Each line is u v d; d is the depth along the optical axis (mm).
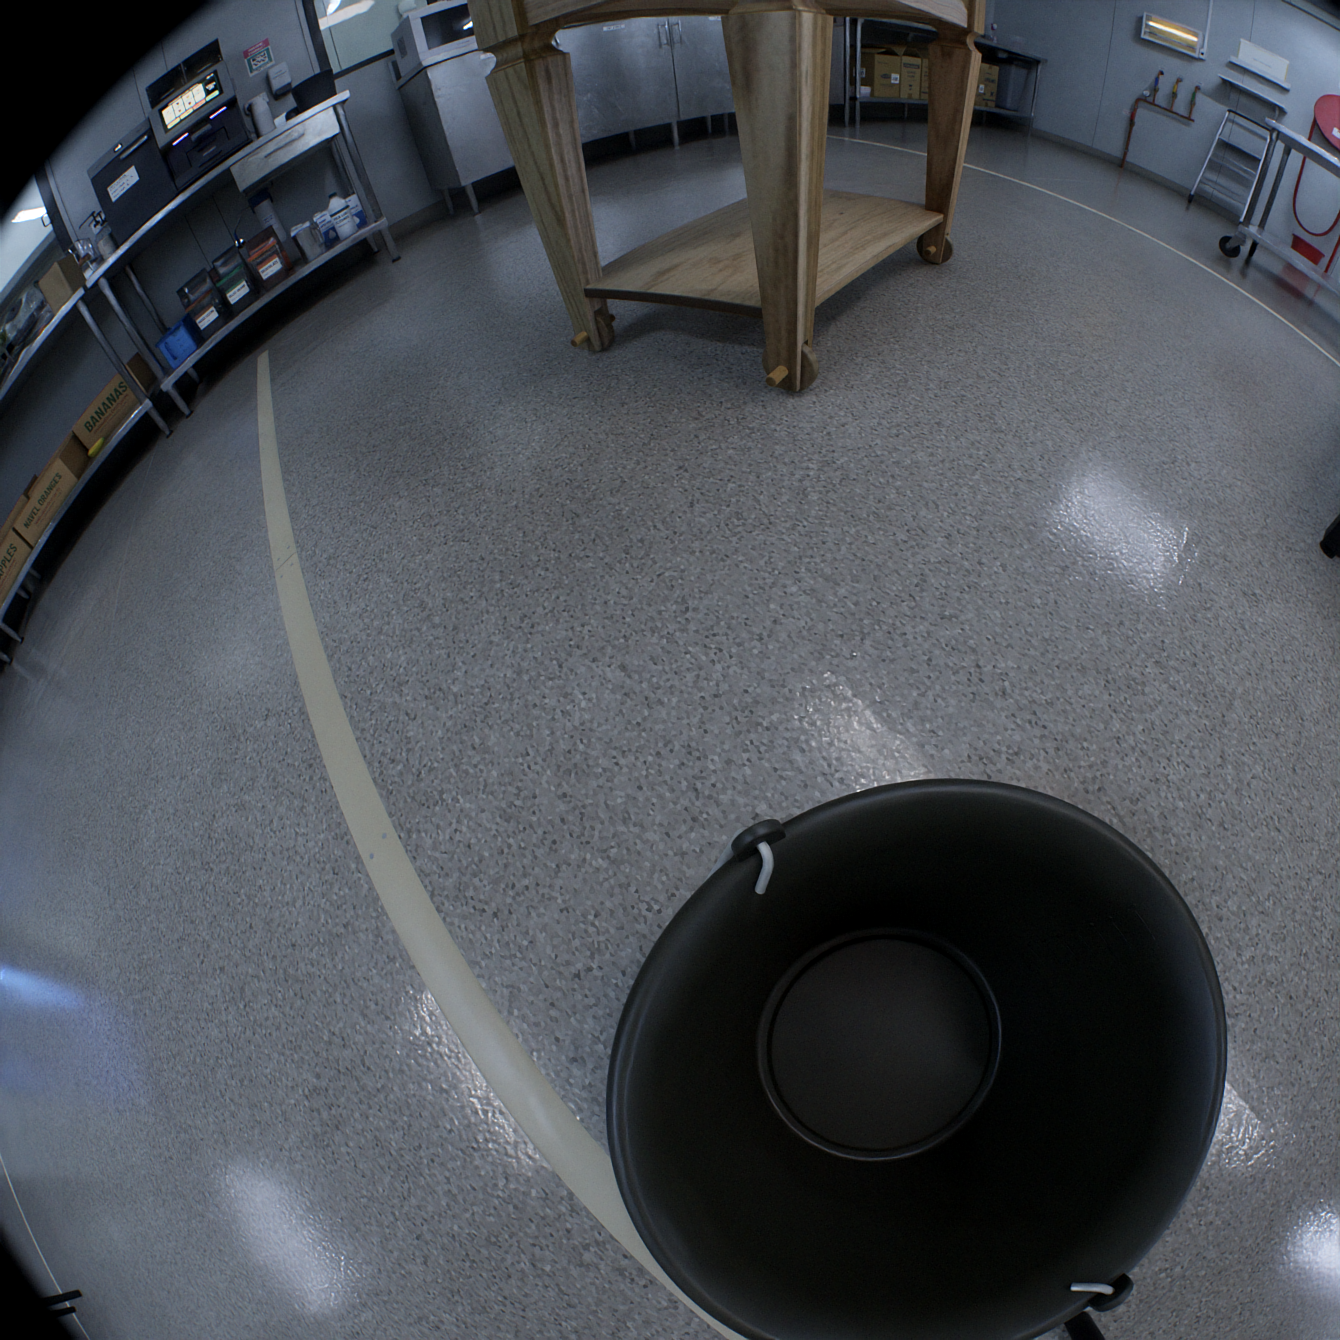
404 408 845
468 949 469
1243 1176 323
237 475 866
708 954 260
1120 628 577
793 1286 200
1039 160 1940
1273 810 480
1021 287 949
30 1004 349
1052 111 2333
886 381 767
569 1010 448
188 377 1323
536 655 591
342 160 1074
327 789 539
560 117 426
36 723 656
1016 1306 171
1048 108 2328
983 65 1932
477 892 491
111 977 421
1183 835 480
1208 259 1318
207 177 493
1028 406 744
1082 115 2188
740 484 678
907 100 2024
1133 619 581
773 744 539
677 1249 190
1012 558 618
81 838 517
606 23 968
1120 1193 202
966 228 1131
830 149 1689
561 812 520
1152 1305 275
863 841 279
